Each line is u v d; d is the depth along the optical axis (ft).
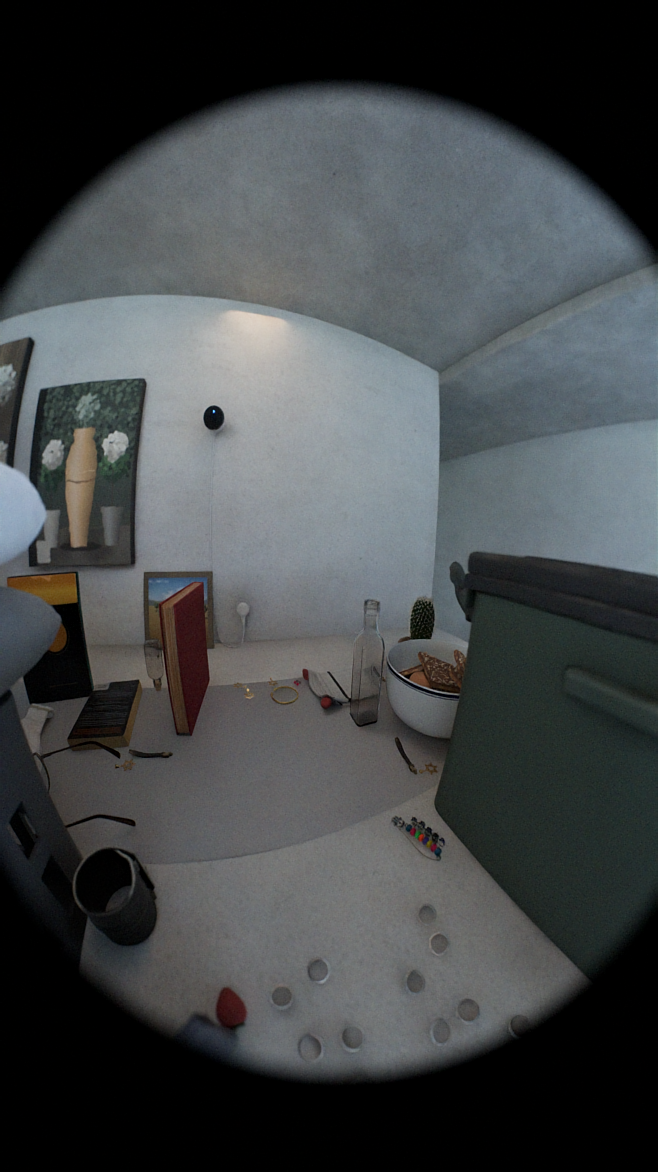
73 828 0.484
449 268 1.501
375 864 0.692
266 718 1.470
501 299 1.643
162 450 2.006
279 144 0.599
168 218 0.907
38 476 1.369
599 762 0.363
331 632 3.019
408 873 0.650
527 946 0.322
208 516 2.297
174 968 0.272
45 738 0.762
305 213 1.136
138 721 1.181
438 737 1.243
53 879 0.284
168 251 1.197
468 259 1.352
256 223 1.173
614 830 0.279
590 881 0.284
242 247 1.375
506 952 0.331
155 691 1.499
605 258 0.711
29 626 0.361
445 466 7.082
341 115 0.442
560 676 0.496
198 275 1.556
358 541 2.999
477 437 5.051
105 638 1.973
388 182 0.865
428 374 3.089
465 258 1.352
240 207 1.008
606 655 0.388
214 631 2.467
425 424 3.171
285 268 1.666
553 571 0.518
